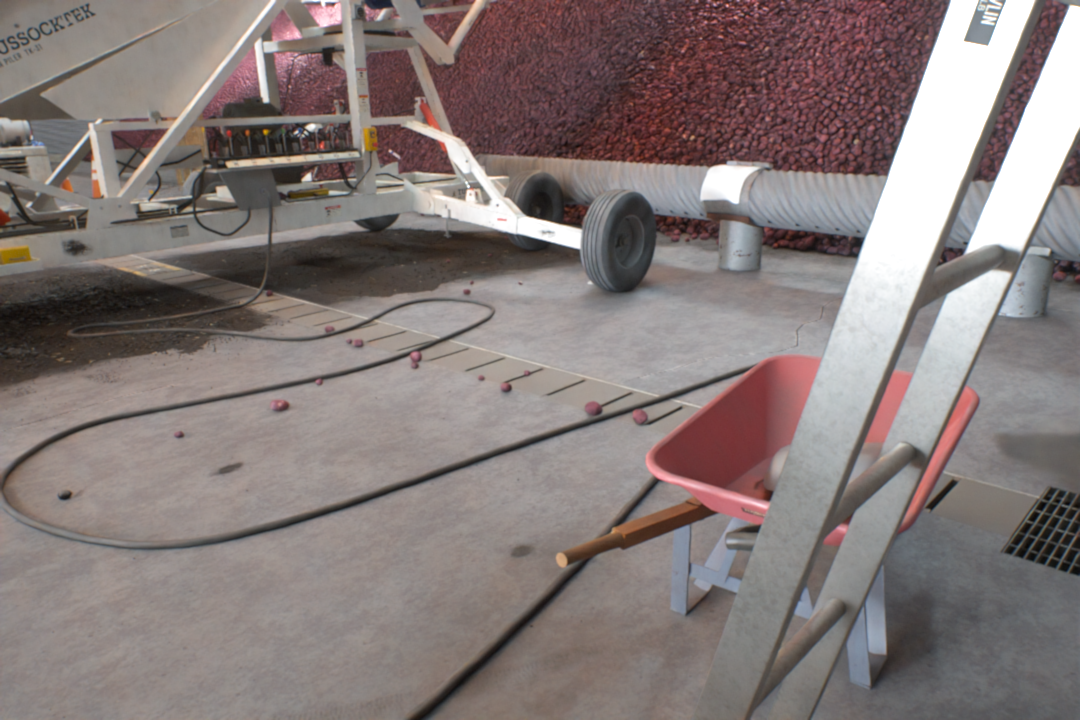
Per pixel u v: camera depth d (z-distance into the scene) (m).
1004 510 2.842
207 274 7.245
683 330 5.127
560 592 2.432
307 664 2.147
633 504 2.905
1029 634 2.192
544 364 4.537
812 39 10.341
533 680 2.066
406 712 1.969
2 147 10.228
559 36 13.709
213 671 2.130
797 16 10.828
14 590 2.514
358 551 2.684
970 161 0.681
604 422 3.704
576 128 11.005
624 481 3.127
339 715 1.965
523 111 12.174
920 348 4.647
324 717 1.959
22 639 2.279
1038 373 4.191
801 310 5.528
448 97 13.875
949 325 1.091
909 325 0.761
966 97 0.671
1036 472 3.114
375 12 22.428
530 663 2.129
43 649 2.234
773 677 1.146
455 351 4.818
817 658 1.368
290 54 22.909
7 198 10.372
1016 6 0.632
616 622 2.286
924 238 0.721
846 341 0.794
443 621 2.311
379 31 7.228
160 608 2.405
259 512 2.960
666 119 10.105
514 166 8.769
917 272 0.732
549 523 2.831
